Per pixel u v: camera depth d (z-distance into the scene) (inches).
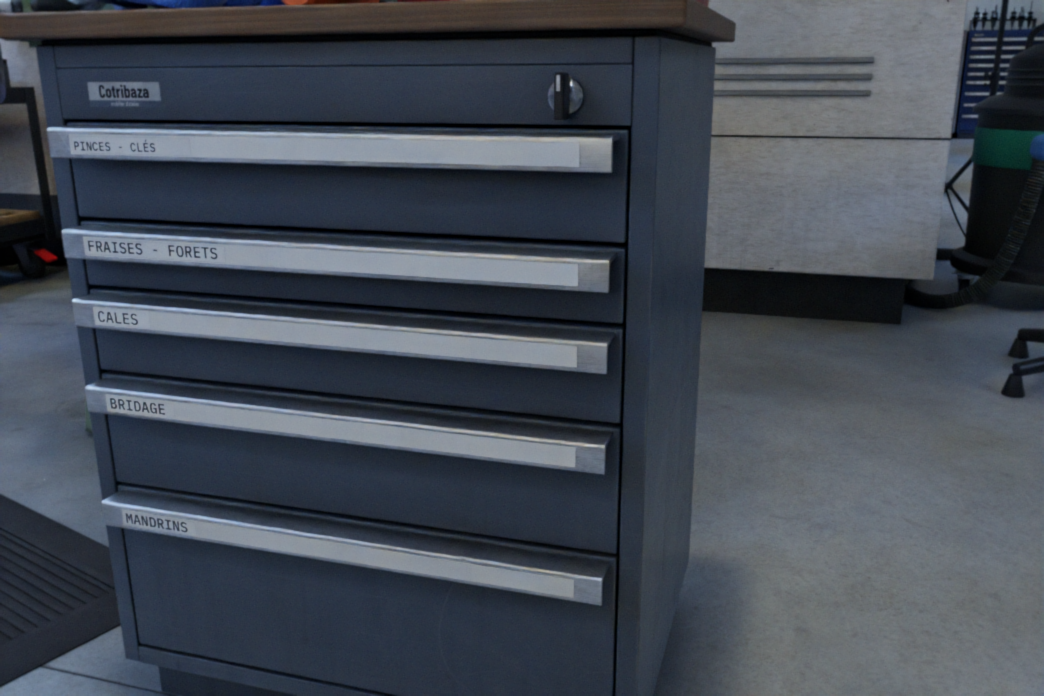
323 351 32.45
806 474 63.01
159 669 40.88
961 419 72.73
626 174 27.63
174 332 32.67
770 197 97.79
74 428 71.85
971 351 90.17
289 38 29.77
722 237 100.41
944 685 41.40
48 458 66.28
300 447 33.87
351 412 31.83
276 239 30.80
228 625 37.34
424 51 28.40
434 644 34.53
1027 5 365.31
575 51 27.06
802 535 54.77
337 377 32.57
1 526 55.54
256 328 31.58
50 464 65.26
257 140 29.59
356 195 30.42
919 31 89.45
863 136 93.49
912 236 94.71
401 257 29.22
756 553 52.77
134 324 33.05
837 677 41.98
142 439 36.00
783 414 73.98
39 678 42.20
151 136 30.72
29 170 125.37
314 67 29.62
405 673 35.32
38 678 42.20
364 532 33.42
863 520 56.55
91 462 65.56
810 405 75.93
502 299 29.90
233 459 34.94
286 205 31.29
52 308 108.49
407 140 28.09
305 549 33.58
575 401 30.12
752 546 53.54
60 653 43.86
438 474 32.44
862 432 70.23
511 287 29.69
